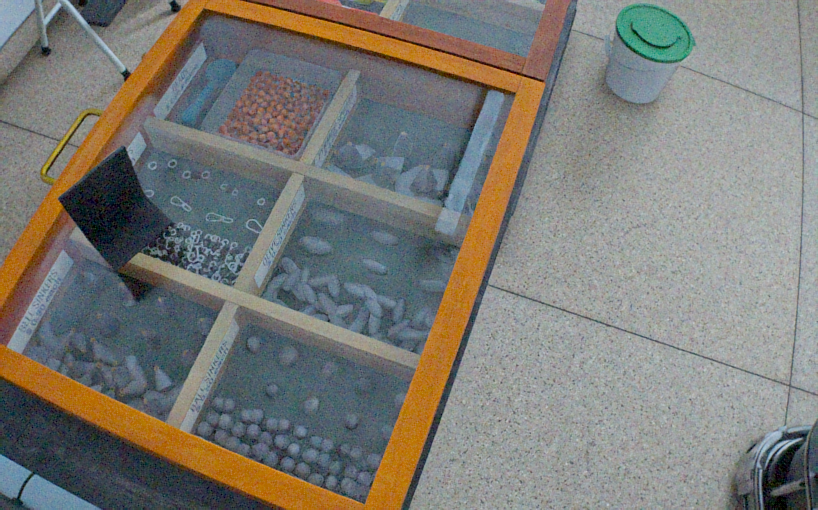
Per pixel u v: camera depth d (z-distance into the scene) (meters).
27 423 0.517
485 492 1.448
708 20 2.192
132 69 1.985
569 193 1.820
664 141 1.921
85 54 2.014
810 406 1.551
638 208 1.807
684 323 1.652
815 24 2.239
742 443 1.507
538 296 1.674
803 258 1.755
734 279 1.715
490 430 1.514
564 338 1.624
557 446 1.500
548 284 1.691
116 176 0.461
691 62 2.085
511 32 0.729
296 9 0.621
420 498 1.438
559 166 1.861
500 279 1.693
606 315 1.656
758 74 2.082
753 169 1.891
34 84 1.954
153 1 2.132
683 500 1.443
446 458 1.482
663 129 1.943
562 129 1.923
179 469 0.508
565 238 1.754
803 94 2.055
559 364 1.593
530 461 1.483
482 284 0.593
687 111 1.982
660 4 2.212
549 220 1.778
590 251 1.739
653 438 1.512
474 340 1.615
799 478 1.228
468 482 1.458
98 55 2.012
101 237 0.502
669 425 1.527
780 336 1.641
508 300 1.667
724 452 1.497
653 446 1.503
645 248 1.749
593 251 1.739
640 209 1.806
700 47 2.122
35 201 1.754
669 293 1.690
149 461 0.510
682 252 1.748
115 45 2.033
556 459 1.486
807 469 1.159
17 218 1.726
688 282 1.707
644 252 1.744
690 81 2.043
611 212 1.797
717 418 1.536
